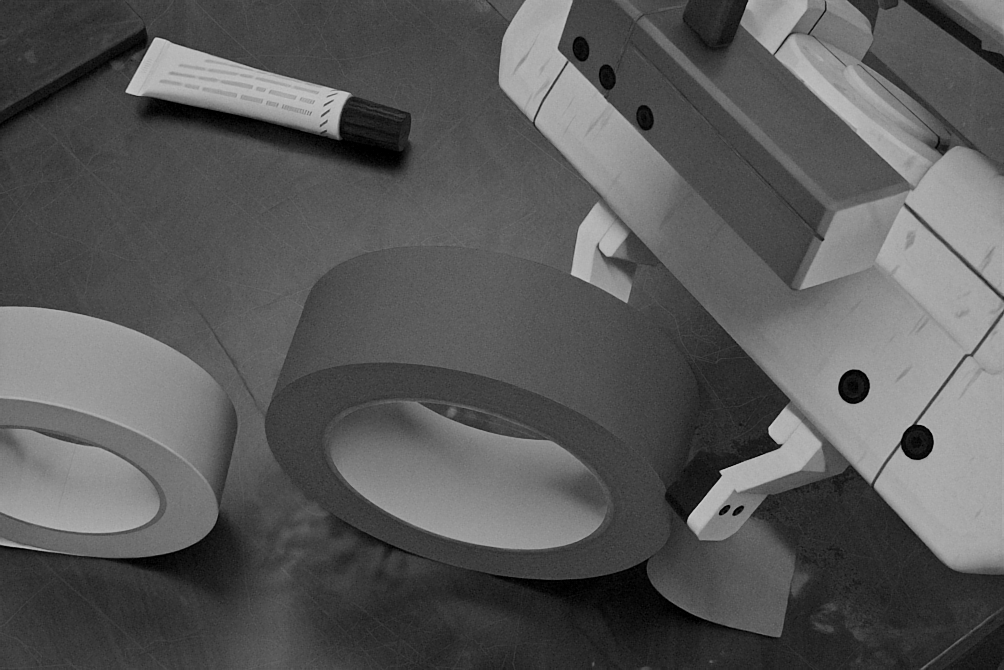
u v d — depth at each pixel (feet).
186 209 2.147
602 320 1.663
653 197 1.679
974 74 5.958
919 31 6.046
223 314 2.077
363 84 2.235
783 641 1.881
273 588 1.914
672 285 2.092
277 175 2.170
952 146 1.636
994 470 1.473
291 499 1.961
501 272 1.656
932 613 1.895
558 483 1.879
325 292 1.734
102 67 2.251
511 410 1.641
